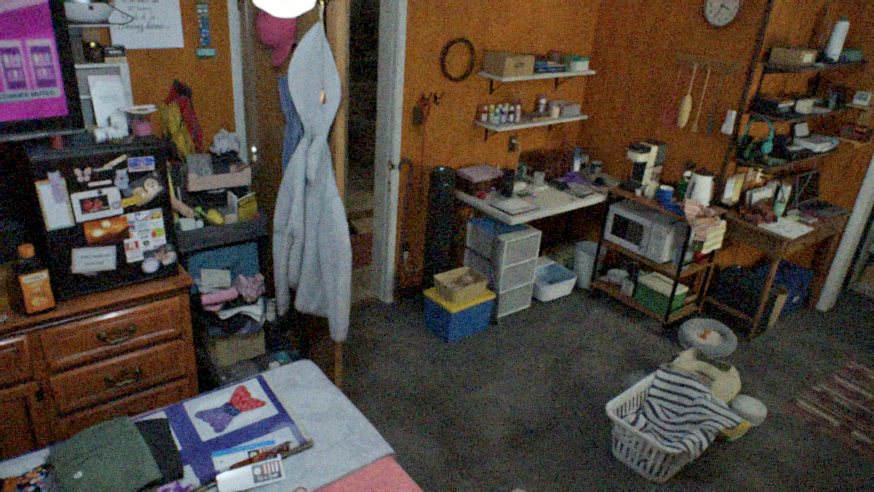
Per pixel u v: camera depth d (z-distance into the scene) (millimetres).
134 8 2615
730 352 3870
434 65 3691
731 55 3712
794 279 4278
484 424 3174
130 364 2647
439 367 3575
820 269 4403
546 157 4280
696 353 3545
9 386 2402
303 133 2601
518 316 4135
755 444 3186
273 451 2039
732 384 3366
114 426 2004
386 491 2006
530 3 3961
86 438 1978
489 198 3951
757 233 3858
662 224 3891
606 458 3020
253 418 2191
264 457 2021
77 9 2372
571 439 3121
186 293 2698
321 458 2097
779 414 3416
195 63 2879
